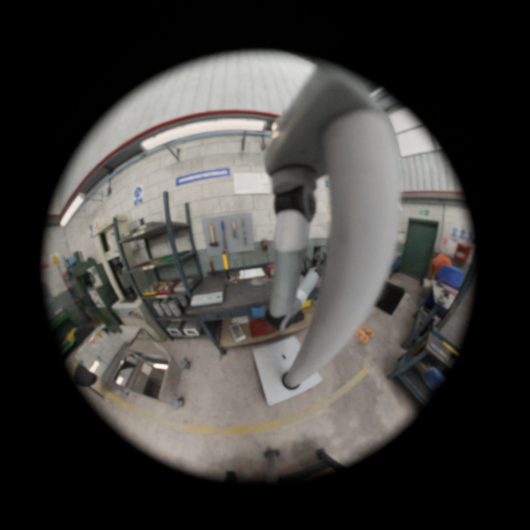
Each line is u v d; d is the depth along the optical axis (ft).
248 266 4.316
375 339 2.281
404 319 2.126
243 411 1.262
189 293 2.719
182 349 3.034
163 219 2.842
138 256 2.948
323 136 0.228
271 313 1.121
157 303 2.813
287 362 2.102
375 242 0.251
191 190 2.763
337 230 0.393
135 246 2.761
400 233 5.329
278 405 1.398
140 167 1.568
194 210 3.082
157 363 1.537
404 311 2.482
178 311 3.103
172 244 2.135
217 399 1.524
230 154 2.515
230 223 3.530
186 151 2.014
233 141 2.278
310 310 4.279
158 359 1.667
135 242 2.709
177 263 2.337
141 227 1.727
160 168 1.976
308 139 0.293
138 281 2.579
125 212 2.065
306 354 0.750
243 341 3.169
